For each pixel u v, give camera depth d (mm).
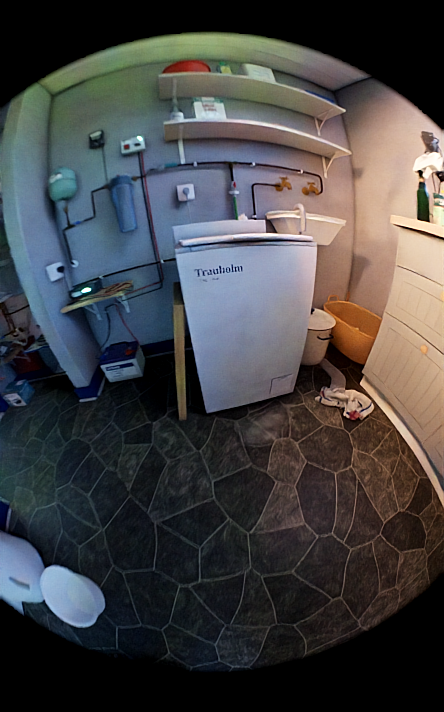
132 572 292
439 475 246
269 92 270
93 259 868
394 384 561
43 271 625
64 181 468
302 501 472
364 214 799
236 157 656
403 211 489
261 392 813
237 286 517
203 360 651
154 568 317
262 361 703
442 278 253
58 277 707
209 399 776
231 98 368
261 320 597
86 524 421
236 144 601
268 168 705
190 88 269
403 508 277
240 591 239
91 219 733
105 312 1061
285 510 461
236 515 477
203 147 602
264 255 473
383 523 278
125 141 477
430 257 274
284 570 278
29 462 605
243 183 760
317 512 422
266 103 383
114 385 1089
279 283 530
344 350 1041
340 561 238
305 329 651
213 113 390
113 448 730
